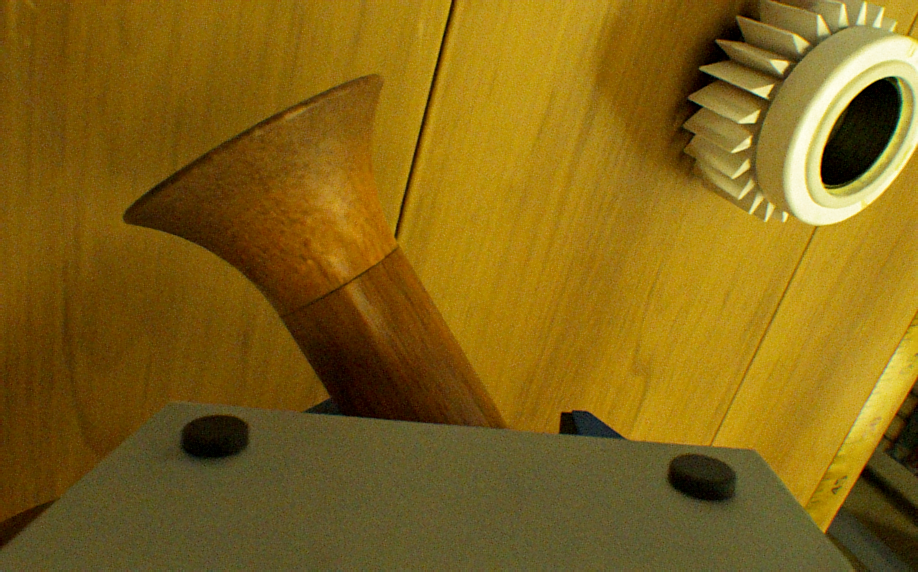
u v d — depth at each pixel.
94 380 0.209
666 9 0.241
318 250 0.108
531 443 0.074
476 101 0.224
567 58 0.232
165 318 0.210
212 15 0.179
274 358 0.234
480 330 0.270
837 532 1.731
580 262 0.277
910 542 1.891
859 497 2.017
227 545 0.053
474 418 0.115
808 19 0.231
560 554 0.055
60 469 0.217
